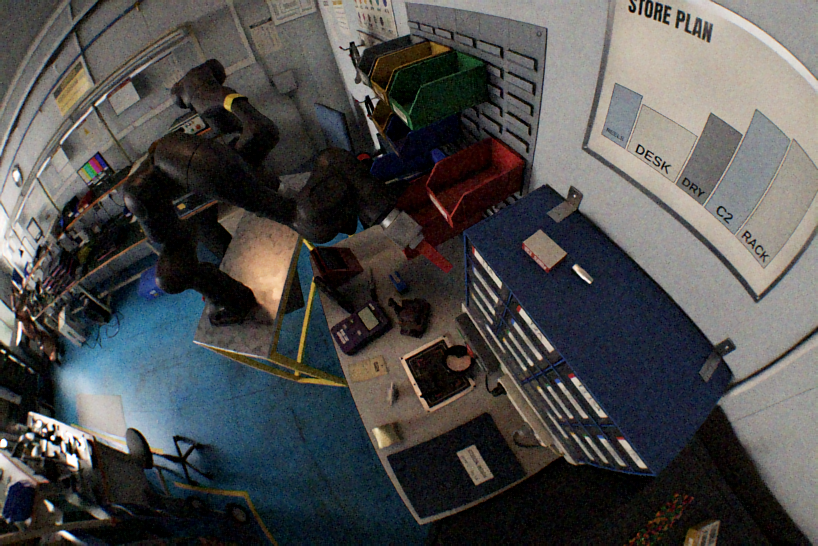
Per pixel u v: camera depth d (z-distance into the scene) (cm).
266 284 90.3
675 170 21.6
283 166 265.8
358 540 55.4
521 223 40.1
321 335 160.2
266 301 85.0
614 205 32.4
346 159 53.9
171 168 39.2
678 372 18.5
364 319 76.2
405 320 72.2
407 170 94.4
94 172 140.9
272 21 185.9
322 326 165.0
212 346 72.1
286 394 130.8
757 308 11.9
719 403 13.6
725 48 11.9
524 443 47.0
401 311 74.9
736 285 15.7
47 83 79.0
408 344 73.2
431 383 60.2
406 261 94.8
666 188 23.3
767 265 11.1
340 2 123.7
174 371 135.5
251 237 108.7
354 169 53.4
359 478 91.6
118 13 110.2
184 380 131.2
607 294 29.2
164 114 178.6
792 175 7.8
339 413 122.0
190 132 174.2
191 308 180.3
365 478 91.6
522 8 32.6
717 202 17.4
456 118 63.6
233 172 44.9
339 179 50.2
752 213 13.2
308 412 122.4
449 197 53.8
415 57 59.6
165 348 149.9
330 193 48.2
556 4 27.5
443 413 57.2
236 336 75.2
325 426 115.9
